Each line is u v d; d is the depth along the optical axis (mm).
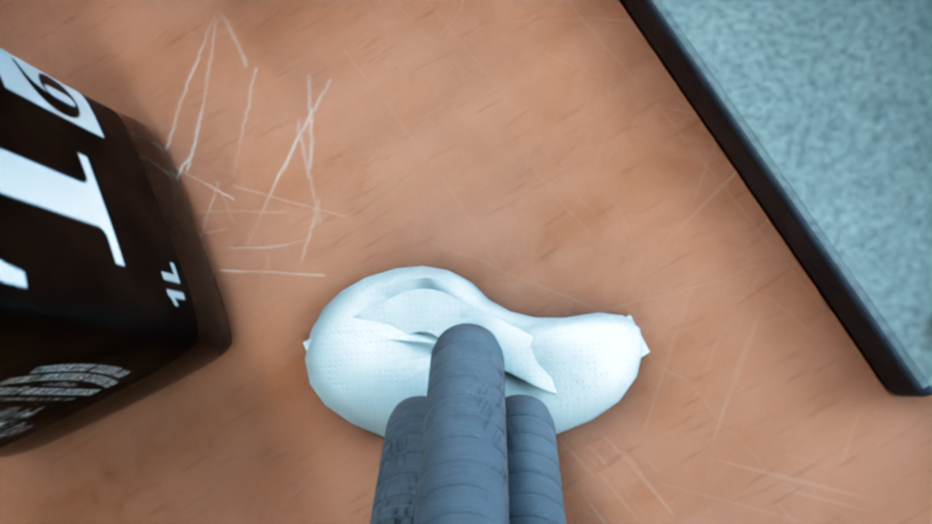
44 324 152
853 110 200
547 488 155
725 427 210
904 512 200
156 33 257
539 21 238
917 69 199
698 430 211
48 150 176
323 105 244
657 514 208
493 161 232
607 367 197
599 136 229
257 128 246
